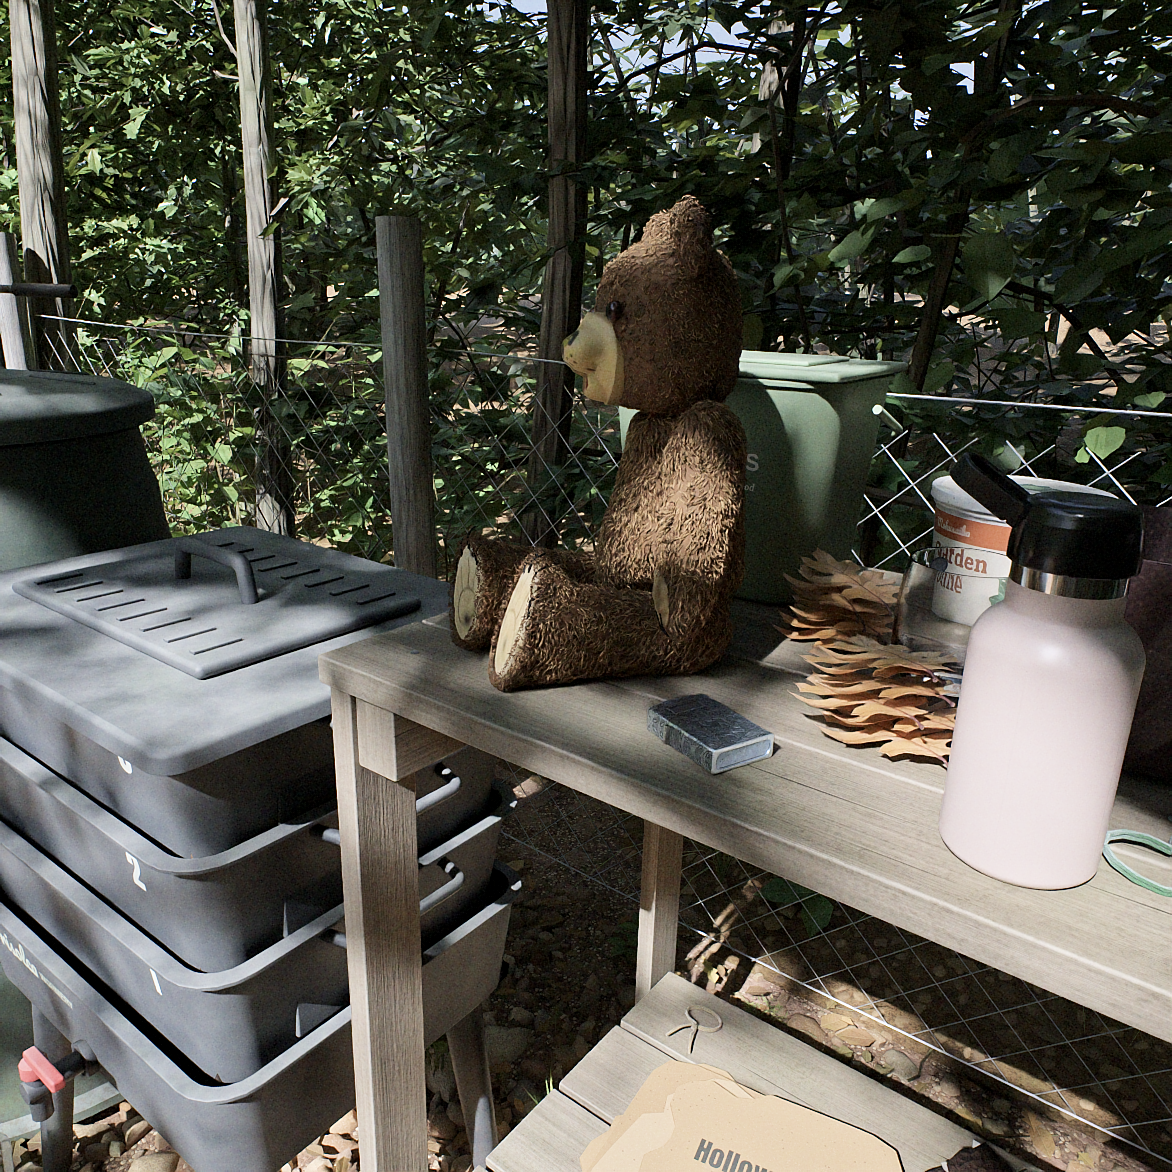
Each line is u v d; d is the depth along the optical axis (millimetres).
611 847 1848
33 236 2460
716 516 558
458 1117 1235
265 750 708
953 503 708
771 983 1498
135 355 3438
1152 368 1621
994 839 412
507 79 2171
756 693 613
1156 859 442
